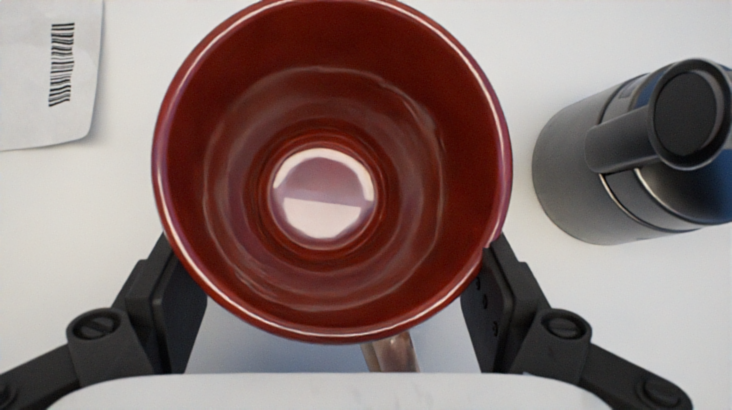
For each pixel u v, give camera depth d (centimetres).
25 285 21.5
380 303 15.1
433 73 16.1
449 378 9.6
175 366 13.5
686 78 14.5
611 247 24.6
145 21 23.2
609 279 24.5
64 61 22.3
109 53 22.8
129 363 10.6
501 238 14.8
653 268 24.8
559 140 22.4
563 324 12.2
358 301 15.6
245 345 22.2
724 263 25.2
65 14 22.7
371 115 19.9
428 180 18.5
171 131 14.0
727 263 25.2
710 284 25.0
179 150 14.4
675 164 14.9
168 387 9.2
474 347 15.3
